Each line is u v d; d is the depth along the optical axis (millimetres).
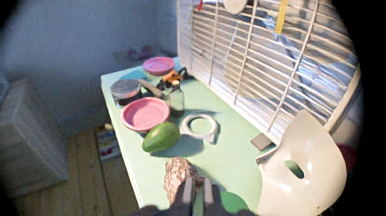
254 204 267
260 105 428
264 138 359
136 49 966
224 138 381
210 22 451
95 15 970
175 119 435
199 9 413
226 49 470
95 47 1081
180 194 126
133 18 1084
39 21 841
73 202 937
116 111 470
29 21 813
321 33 218
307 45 225
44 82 1047
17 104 727
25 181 861
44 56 961
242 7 303
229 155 346
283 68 327
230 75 408
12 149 712
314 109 389
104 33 1056
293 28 235
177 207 103
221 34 450
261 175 307
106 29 1048
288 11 253
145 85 517
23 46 868
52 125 1118
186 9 532
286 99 457
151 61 669
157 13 1111
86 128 1394
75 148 1256
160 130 329
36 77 1004
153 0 1071
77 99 1230
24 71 946
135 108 457
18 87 856
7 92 824
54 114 1206
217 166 328
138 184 306
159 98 491
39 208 893
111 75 636
